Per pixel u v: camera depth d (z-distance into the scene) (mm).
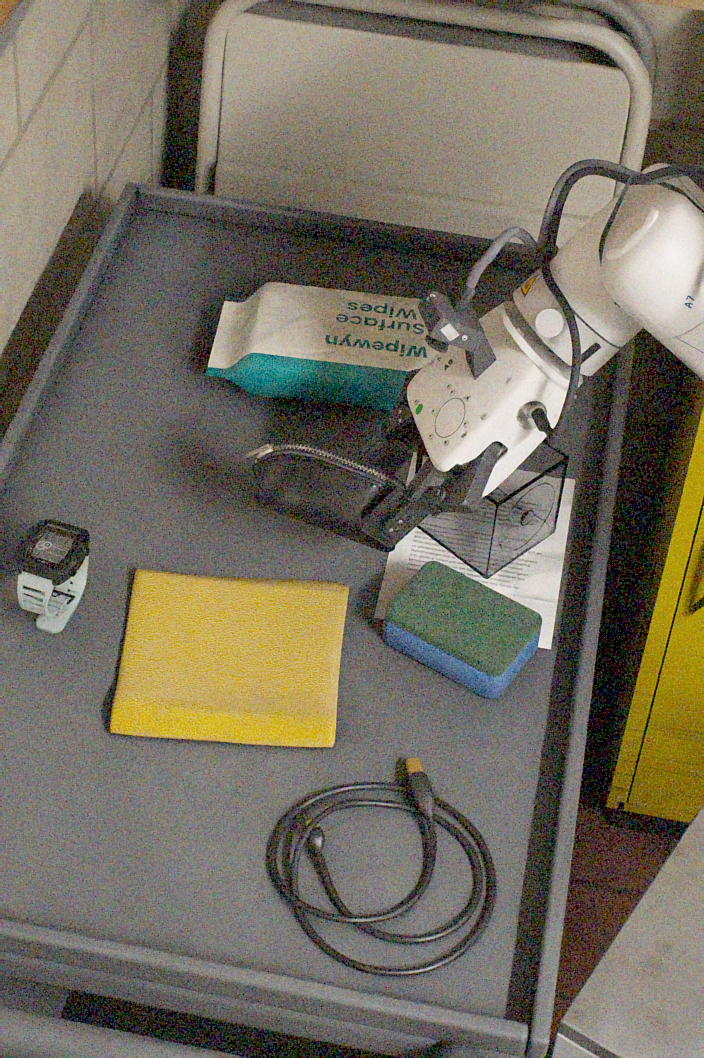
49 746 1274
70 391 1537
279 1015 1143
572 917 2247
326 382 1508
